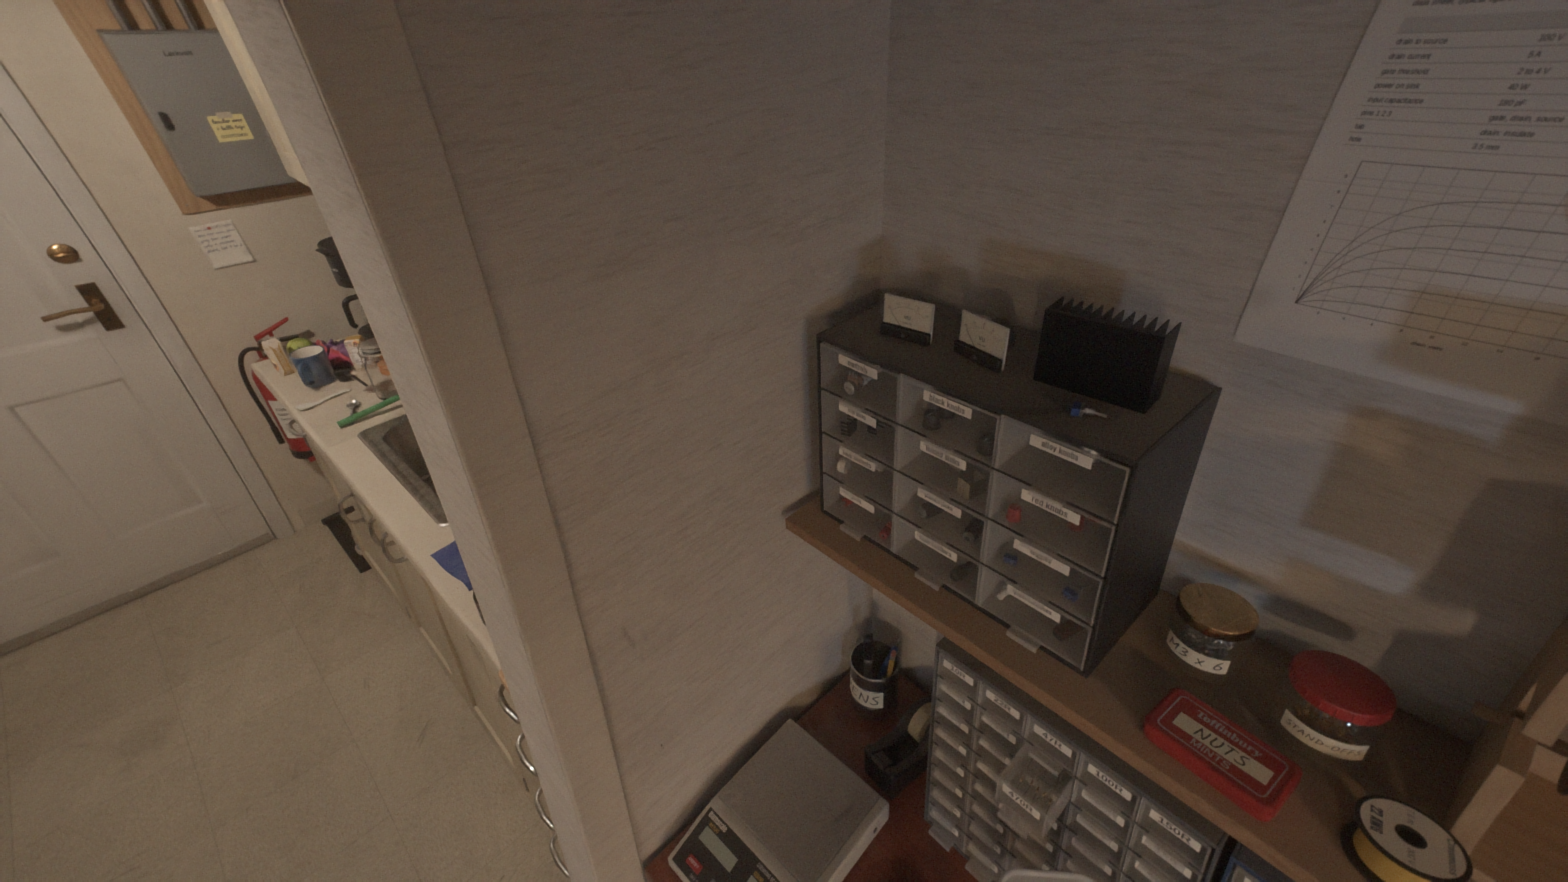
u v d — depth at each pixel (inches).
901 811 42.62
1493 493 23.72
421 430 27.51
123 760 89.23
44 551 102.45
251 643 101.43
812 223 32.56
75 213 92.12
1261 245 24.95
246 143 96.40
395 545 79.08
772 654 43.38
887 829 41.87
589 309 26.22
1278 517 28.11
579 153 23.95
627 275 26.81
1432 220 22.04
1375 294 23.47
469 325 23.09
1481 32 20.28
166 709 94.20
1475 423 23.28
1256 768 25.41
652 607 34.42
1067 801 34.10
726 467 34.47
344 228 23.02
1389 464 25.08
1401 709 28.19
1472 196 21.39
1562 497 22.81
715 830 40.73
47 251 92.00
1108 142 26.99
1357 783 25.94
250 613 105.96
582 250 25.21
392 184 20.35
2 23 85.17
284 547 117.00
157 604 109.00
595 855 37.64
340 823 80.22
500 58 21.44
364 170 19.83
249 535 116.19
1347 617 28.00
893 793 42.70
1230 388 27.36
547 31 22.06
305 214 105.79
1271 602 29.68
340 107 19.06
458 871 75.10
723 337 31.27
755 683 43.20
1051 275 30.51
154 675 98.64
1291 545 28.22
